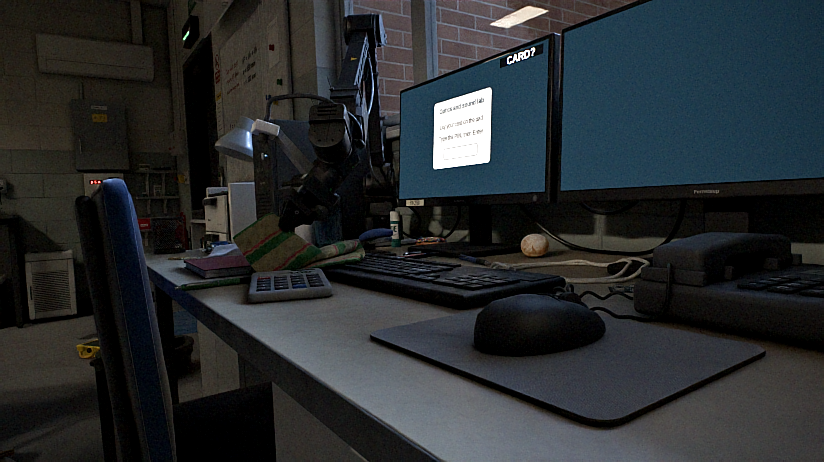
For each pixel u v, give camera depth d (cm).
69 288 422.2
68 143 443.7
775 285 40.5
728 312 39.1
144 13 473.3
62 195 442.4
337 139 74.9
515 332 34.6
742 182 63.4
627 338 38.1
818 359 33.0
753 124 62.4
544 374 31.1
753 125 62.4
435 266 72.3
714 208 71.1
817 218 71.5
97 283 60.9
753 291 38.9
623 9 77.3
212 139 462.8
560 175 87.2
